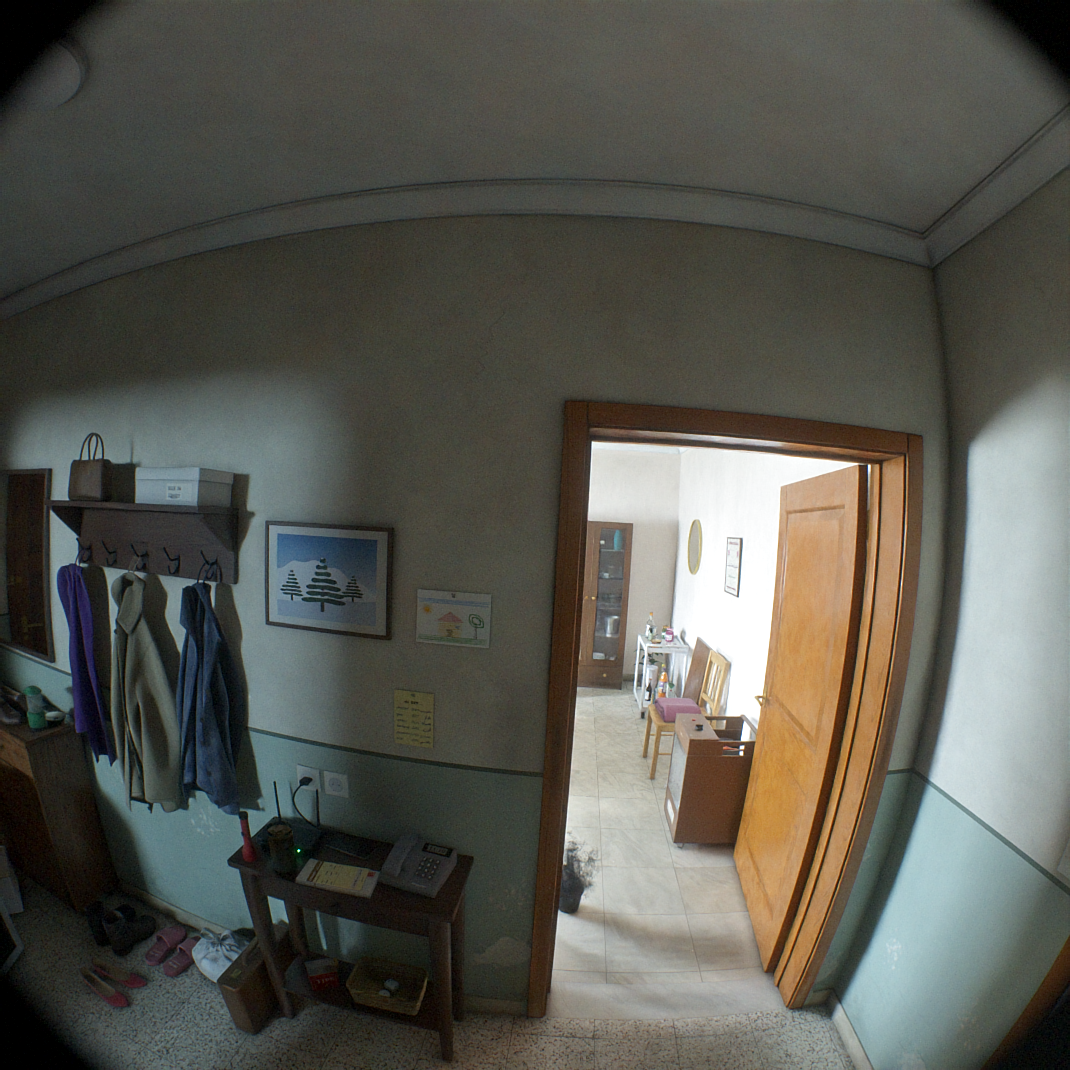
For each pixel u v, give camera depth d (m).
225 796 1.346
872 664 1.417
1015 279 0.901
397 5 0.650
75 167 0.882
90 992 0.935
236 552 1.459
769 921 1.713
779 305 1.331
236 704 1.451
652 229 1.354
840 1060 1.019
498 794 1.419
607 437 1.504
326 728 1.456
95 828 1.503
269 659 1.466
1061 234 0.688
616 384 1.373
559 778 1.392
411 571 1.424
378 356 1.421
